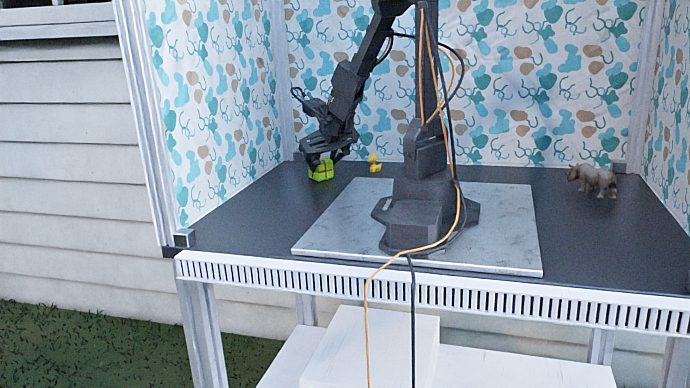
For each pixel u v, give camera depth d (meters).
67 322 2.081
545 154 1.261
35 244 2.103
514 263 0.776
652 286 0.718
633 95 1.161
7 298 2.269
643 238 0.864
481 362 1.371
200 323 0.976
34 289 2.207
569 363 1.351
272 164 1.373
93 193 1.934
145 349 1.883
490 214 0.966
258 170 1.294
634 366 1.547
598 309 0.703
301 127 1.426
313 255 0.854
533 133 1.253
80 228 2.013
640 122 1.157
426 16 0.836
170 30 0.926
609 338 1.309
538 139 1.254
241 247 0.905
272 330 1.898
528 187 1.100
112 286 2.074
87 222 1.995
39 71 1.820
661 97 1.054
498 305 0.741
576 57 1.171
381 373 1.179
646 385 1.550
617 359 1.556
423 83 0.866
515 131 1.264
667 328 0.684
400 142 1.358
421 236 0.802
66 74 1.789
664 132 1.024
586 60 1.167
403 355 1.237
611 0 1.115
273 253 0.876
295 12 1.324
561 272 0.767
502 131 1.273
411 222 0.810
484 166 1.302
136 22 0.797
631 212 0.973
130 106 1.761
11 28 1.759
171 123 0.942
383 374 1.176
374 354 1.246
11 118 1.926
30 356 1.875
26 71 1.836
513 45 1.201
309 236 0.908
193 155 1.015
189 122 0.996
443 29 1.234
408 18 1.249
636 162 1.181
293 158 1.434
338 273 0.803
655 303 0.682
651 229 0.897
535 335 1.598
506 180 1.189
